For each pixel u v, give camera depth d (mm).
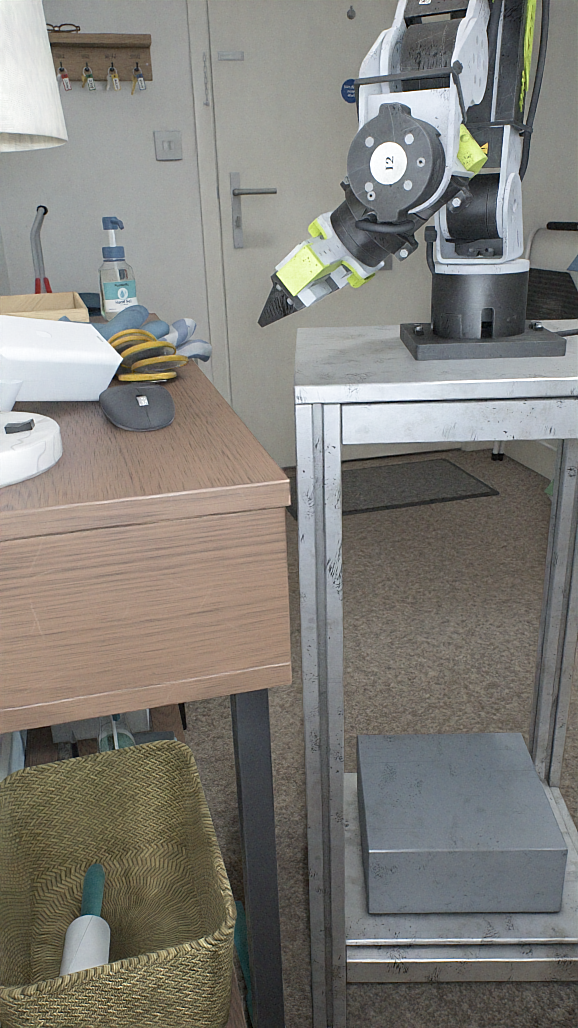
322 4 2524
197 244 2687
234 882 1206
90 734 1250
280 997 681
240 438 583
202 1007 756
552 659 1096
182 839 1023
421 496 2721
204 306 2766
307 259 578
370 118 569
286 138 2639
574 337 842
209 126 2551
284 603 523
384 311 2934
